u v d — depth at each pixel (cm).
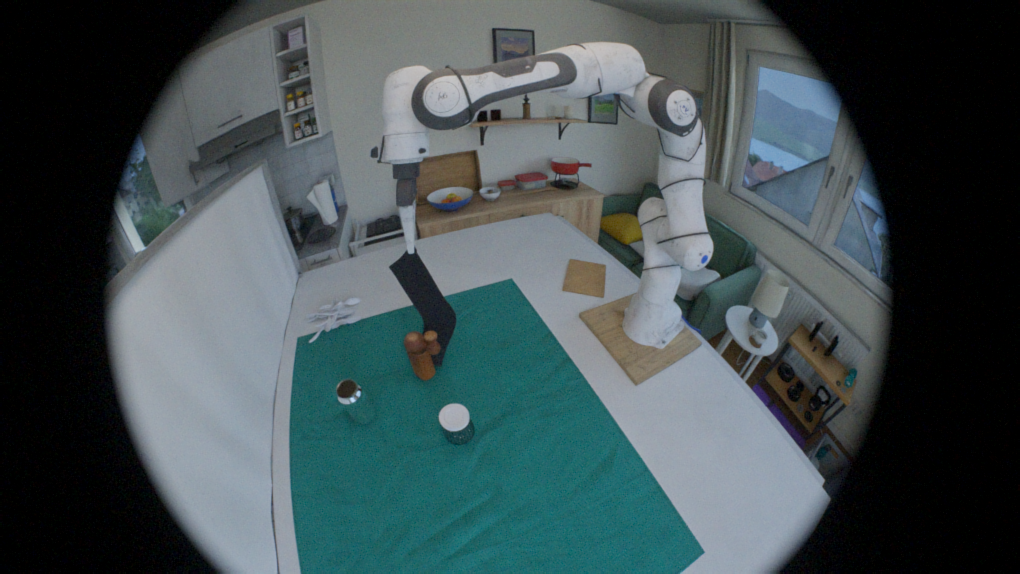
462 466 58.5
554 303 99.9
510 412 69.4
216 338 48.5
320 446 59.7
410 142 46.0
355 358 83.2
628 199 247.3
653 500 47.5
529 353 83.7
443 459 59.8
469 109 37.4
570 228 141.5
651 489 49.7
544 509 49.8
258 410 57.9
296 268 119.5
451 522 48.0
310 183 165.0
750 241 172.9
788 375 132.2
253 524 34.3
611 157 234.2
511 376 77.9
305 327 94.1
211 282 50.3
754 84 117.6
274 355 78.3
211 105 81.8
